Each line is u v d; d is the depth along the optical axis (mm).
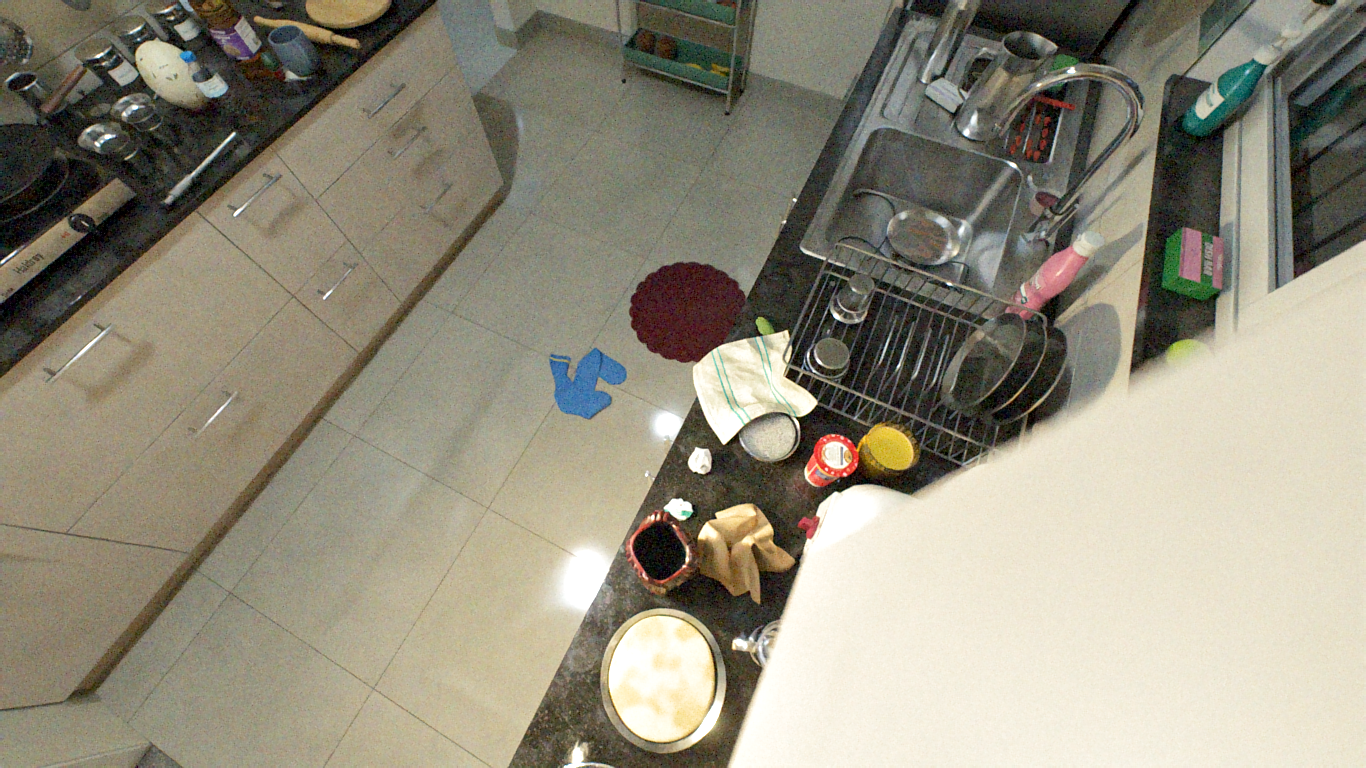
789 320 1060
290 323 1610
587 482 1794
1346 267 593
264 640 1595
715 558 796
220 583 1669
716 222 2296
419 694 1525
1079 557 89
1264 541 61
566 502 1765
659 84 2713
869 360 1017
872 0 2113
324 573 1678
